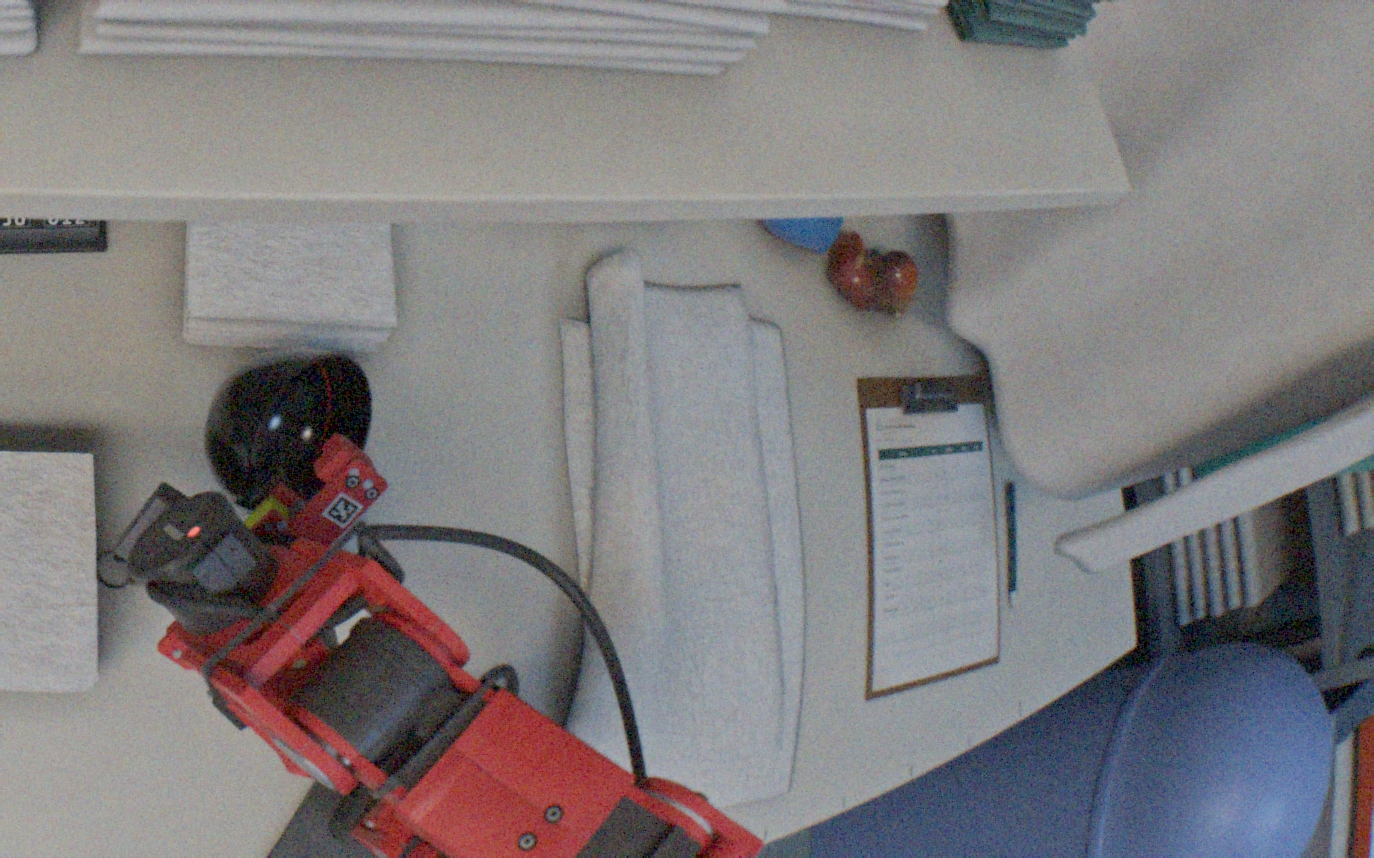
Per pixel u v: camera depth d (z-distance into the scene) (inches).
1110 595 20.32
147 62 13.63
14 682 20.98
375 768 12.69
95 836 22.37
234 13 12.22
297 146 12.94
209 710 24.24
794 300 29.42
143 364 29.60
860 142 12.74
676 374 27.69
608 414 26.24
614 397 26.19
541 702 23.48
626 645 22.23
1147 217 14.87
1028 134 12.69
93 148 12.98
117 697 24.54
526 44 12.89
